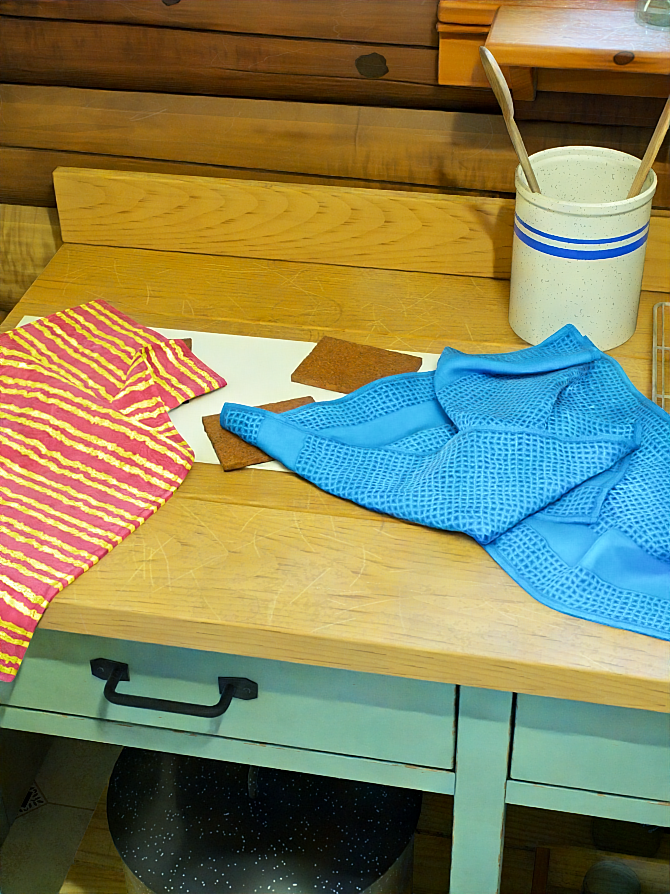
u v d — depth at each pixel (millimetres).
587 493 1178
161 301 1499
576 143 1466
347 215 1514
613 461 1217
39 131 1578
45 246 1670
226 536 1176
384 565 1142
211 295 1507
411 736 1168
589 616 1083
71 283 1535
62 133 1574
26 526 1184
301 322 1458
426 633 1076
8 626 1118
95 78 1541
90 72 1533
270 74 1484
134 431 1244
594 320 1370
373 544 1163
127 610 1106
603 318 1371
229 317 1469
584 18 1315
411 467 1235
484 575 1129
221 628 1095
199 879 1498
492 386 1328
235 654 1154
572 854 1744
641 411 1294
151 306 1491
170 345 1374
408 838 1552
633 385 1343
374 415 1306
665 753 1118
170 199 1548
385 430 1287
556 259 1338
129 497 1214
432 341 1422
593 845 1849
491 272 1519
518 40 1271
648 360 1385
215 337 1432
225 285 1525
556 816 1889
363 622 1087
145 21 1476
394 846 1539
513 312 1419
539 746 1143
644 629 1070
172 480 1228
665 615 1082
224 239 1564
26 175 1617
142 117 1551
